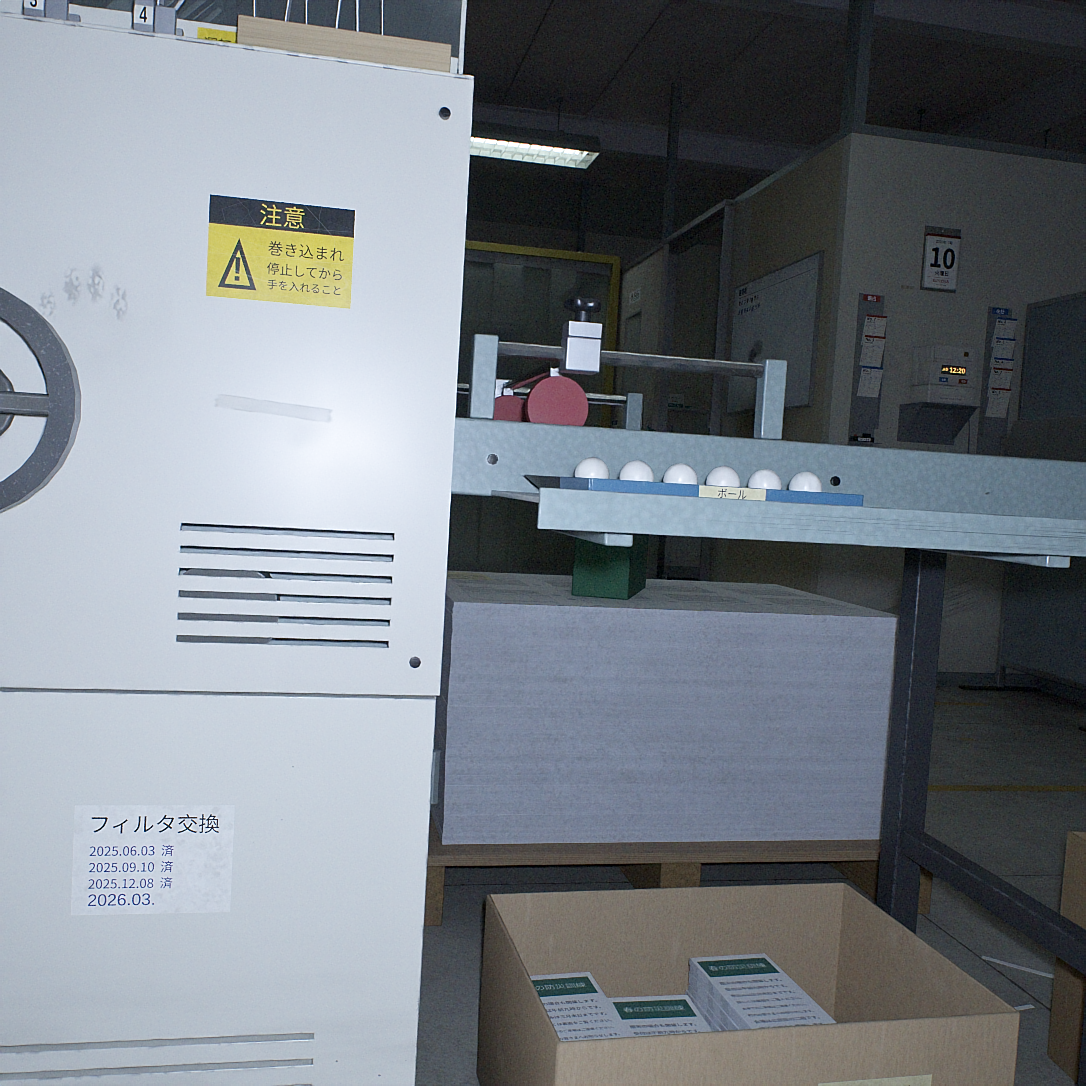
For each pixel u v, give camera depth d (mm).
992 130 6346
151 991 783
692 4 5152
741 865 2051
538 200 8286
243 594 780
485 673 1718
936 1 4840
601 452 886
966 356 3952
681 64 5889
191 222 747
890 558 4115
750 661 1808
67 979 771
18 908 761
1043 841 2313
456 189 781
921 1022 1024
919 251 4052
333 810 800
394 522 789
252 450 765
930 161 4036
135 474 751
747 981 1221
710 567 5178
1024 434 1397
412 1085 827
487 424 866
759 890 1346
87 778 764
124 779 769
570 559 8059
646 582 2239
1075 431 1303
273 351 763
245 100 748
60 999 771
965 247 4089
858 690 1853
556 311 8372
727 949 1342
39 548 742
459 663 1709
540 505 673
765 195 4735
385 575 790
